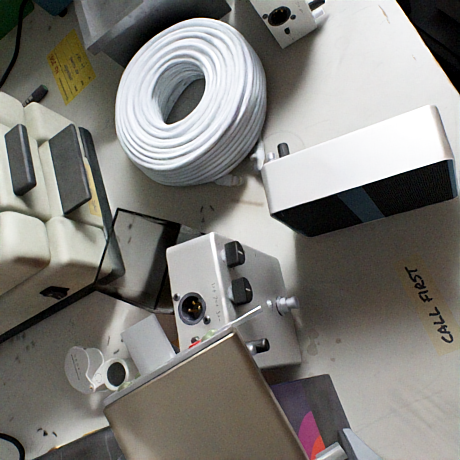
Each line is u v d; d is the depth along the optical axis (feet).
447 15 3.233
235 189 1.533
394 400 1.172
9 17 2.322
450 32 3.198
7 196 1.343
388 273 1.245
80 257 1.457
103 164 1.856
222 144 1.396
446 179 1.049
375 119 1.354
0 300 1.503
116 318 1.657
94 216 1.626
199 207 1.587
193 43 1.510
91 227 1.585
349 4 1.477
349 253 1.307
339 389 1.241
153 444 0.423
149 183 1.718
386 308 1.228
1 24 2.341
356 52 1.429
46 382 1.752
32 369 1.802
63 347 1.749
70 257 1.419
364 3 1.452
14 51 2.301
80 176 1.481
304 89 1.489
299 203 1.067
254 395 0.428
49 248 1.399
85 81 2.017
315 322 1.311
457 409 1.104
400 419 1.157
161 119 1.628
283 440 0.421
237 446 0.421
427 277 1.195
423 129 0.968
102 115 1.921
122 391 0.434
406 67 1.343
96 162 1.805
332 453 0.468
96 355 1.656
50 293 1.517
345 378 1.240
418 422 1.137
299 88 1.499
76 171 1.496
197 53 1.503
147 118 1.551
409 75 1.334
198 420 0.426
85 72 2.030
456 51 3.151
